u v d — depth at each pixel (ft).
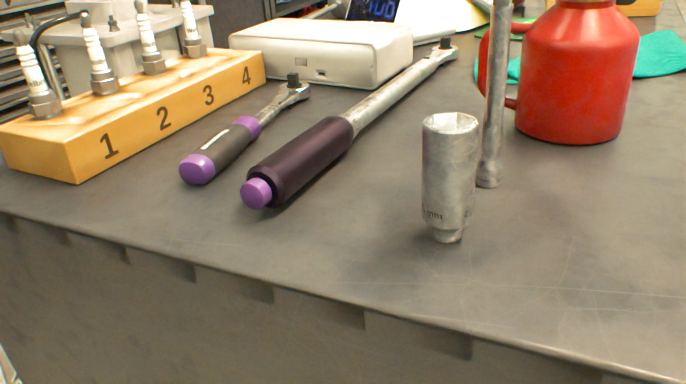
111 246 1.051
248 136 1.355
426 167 0.876
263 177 1.041
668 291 0.796
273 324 0.945
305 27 1.906
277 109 1.535
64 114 1.366
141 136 1.401
